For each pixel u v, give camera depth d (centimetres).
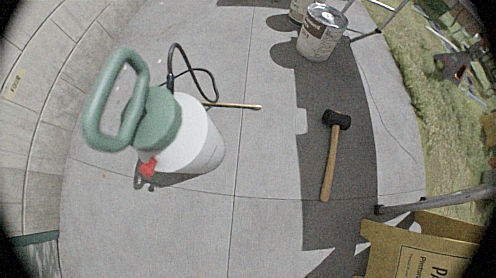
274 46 61.4
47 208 33.2
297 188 44.3
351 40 64.2
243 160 47.3
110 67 11.4
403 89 55.3
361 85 55.4
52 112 39.3
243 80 56.0
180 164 23.6
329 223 40.4
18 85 21.4
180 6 75.7
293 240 39.4
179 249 38.7
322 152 47.4
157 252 38.0
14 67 18.2
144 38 67.3
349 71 57.5
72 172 45.6
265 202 43.3
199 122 24.9
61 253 32.6
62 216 38.9
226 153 48.0
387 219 38.8
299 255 37.7
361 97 53.5
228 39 63.3
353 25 69.0
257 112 52.0
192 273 36.2
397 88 55.4
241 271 36.6
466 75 61.3
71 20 37.1
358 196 42.4
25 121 26.4
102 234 38.5
